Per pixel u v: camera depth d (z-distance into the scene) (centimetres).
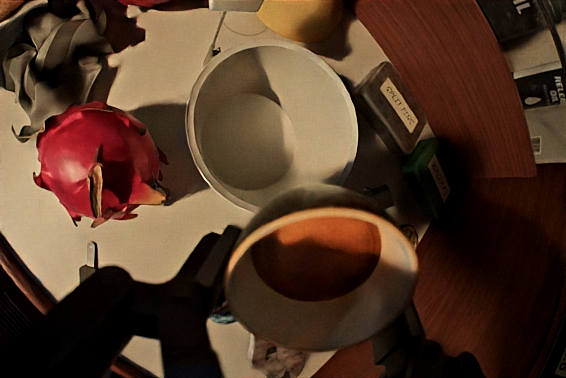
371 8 27.7
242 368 23.6
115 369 16.6
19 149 15.5
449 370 5.1
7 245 14.3
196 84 14.2
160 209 21.4
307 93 21.3
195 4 22.4
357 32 30.6
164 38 21.4
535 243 19.4
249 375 23.8
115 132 13.2
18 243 15.0
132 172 14.0
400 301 7.2
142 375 18.8
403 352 6.1
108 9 18.7
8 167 14.9
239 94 24.0
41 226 16.4
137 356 19.2
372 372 24.4
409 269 6.9
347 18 30.1
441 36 23.2
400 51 29.9
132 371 18.2
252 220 7.5
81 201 12.2
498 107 23.0
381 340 7.5
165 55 21.5
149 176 15.0
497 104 22.9
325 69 17.8
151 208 21.0
